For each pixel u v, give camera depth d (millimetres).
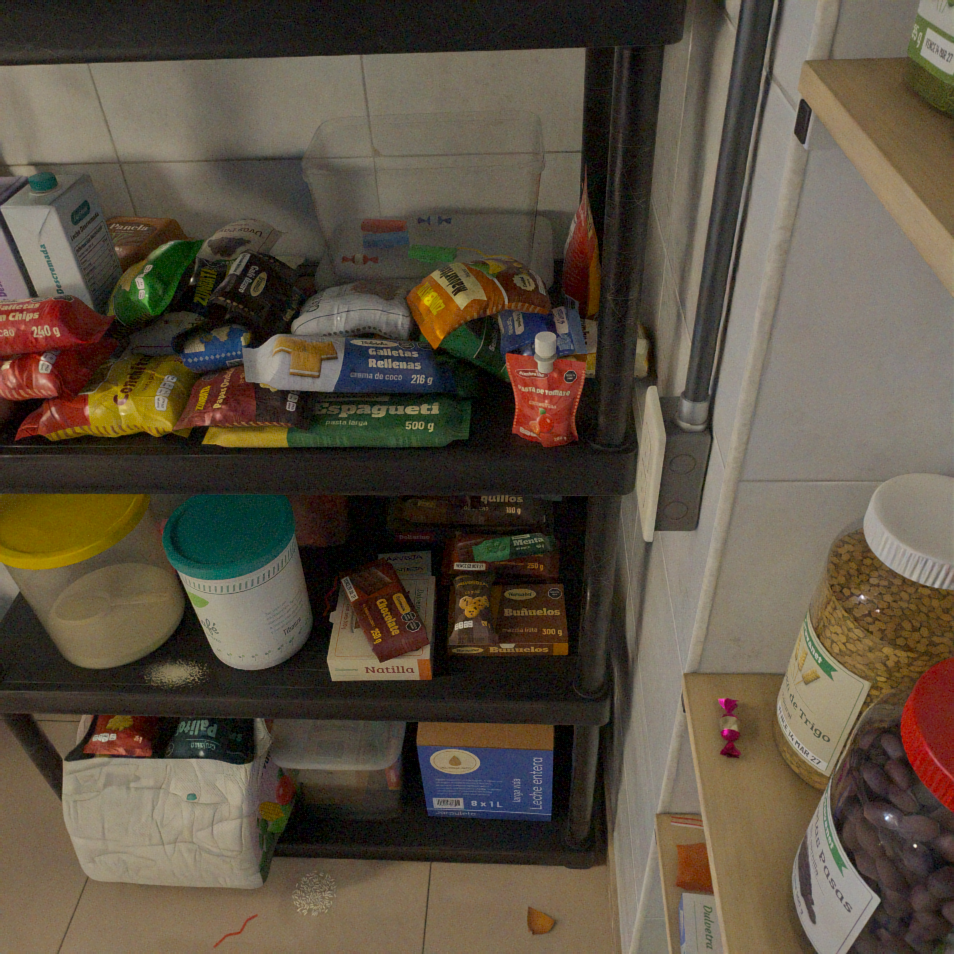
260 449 876
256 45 612
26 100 1097
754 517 619
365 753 1473
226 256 1068
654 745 949
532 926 1380
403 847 1427
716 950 770
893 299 499
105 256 981
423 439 852
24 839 1533
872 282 493
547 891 1424
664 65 885
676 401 679
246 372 822
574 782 1292
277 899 1433
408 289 959
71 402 880
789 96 458
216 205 1178
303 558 1351
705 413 641
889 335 515
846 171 451
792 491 601
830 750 616
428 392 885
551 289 1112
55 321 832
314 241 1206
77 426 886
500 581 1278
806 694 613
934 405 547
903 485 539
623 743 1269
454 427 864
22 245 912
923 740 424
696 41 713
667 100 865
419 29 602
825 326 513
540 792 1390
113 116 1105
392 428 853
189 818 1301
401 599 1187
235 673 1185
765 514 617
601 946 1355
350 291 929
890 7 400
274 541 1070
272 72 1058
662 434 639
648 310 1005
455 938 1373
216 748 1312
